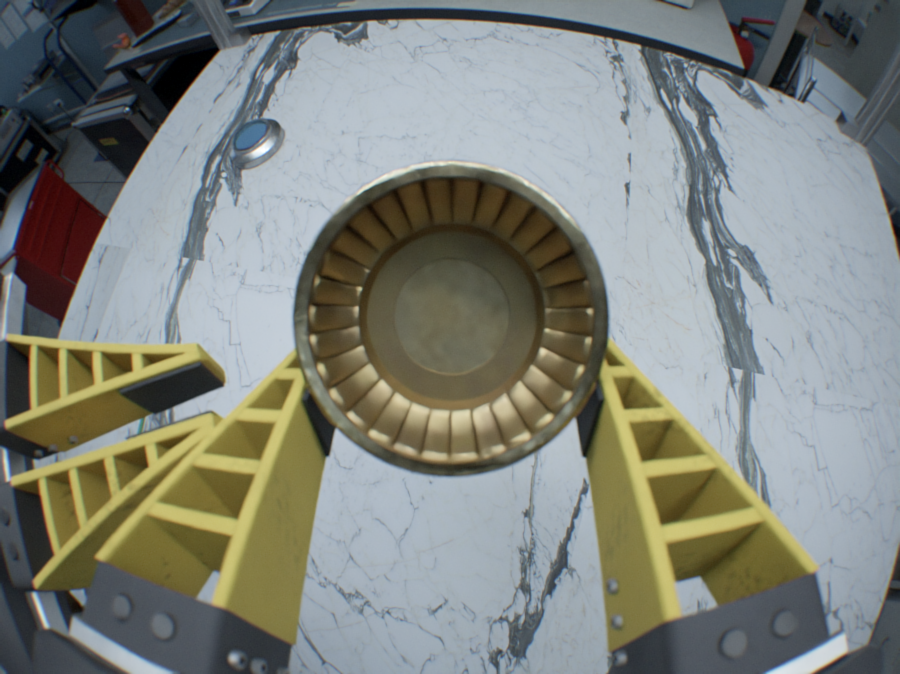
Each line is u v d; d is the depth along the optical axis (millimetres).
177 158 620
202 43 842
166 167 618
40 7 950
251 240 533
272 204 548
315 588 386
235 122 626
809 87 650
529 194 70
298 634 368
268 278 509
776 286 439
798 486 360
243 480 62
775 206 474
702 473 58
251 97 645
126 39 901
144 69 1232
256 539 53
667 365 426
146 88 1122
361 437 73
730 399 405
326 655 358
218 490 66
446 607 370
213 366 85
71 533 59
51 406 64
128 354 76
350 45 661
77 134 2359
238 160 565
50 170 1154
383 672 349
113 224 595
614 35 647
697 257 462
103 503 67
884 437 351
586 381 72
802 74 789
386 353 90
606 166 514
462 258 88
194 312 508
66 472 61
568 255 79
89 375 80
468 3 689
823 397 387
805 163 495
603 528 69
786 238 458
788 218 467
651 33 623
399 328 90
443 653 353
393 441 80
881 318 402
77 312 544
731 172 497
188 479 60
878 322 402
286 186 556
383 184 70
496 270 88
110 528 62
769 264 449
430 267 89
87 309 541
